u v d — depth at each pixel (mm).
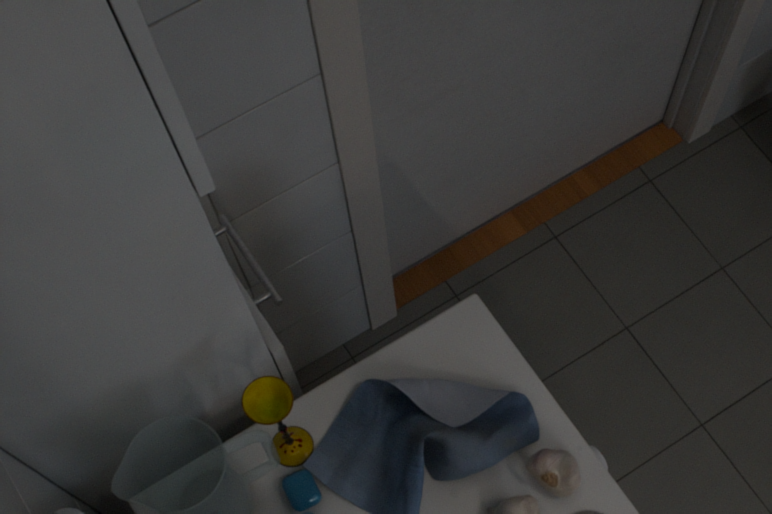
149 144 695
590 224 2154
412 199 1864
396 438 1057
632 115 2122
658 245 2142
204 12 1078
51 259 737
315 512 1062
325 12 1179
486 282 2103
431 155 1769
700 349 2069
